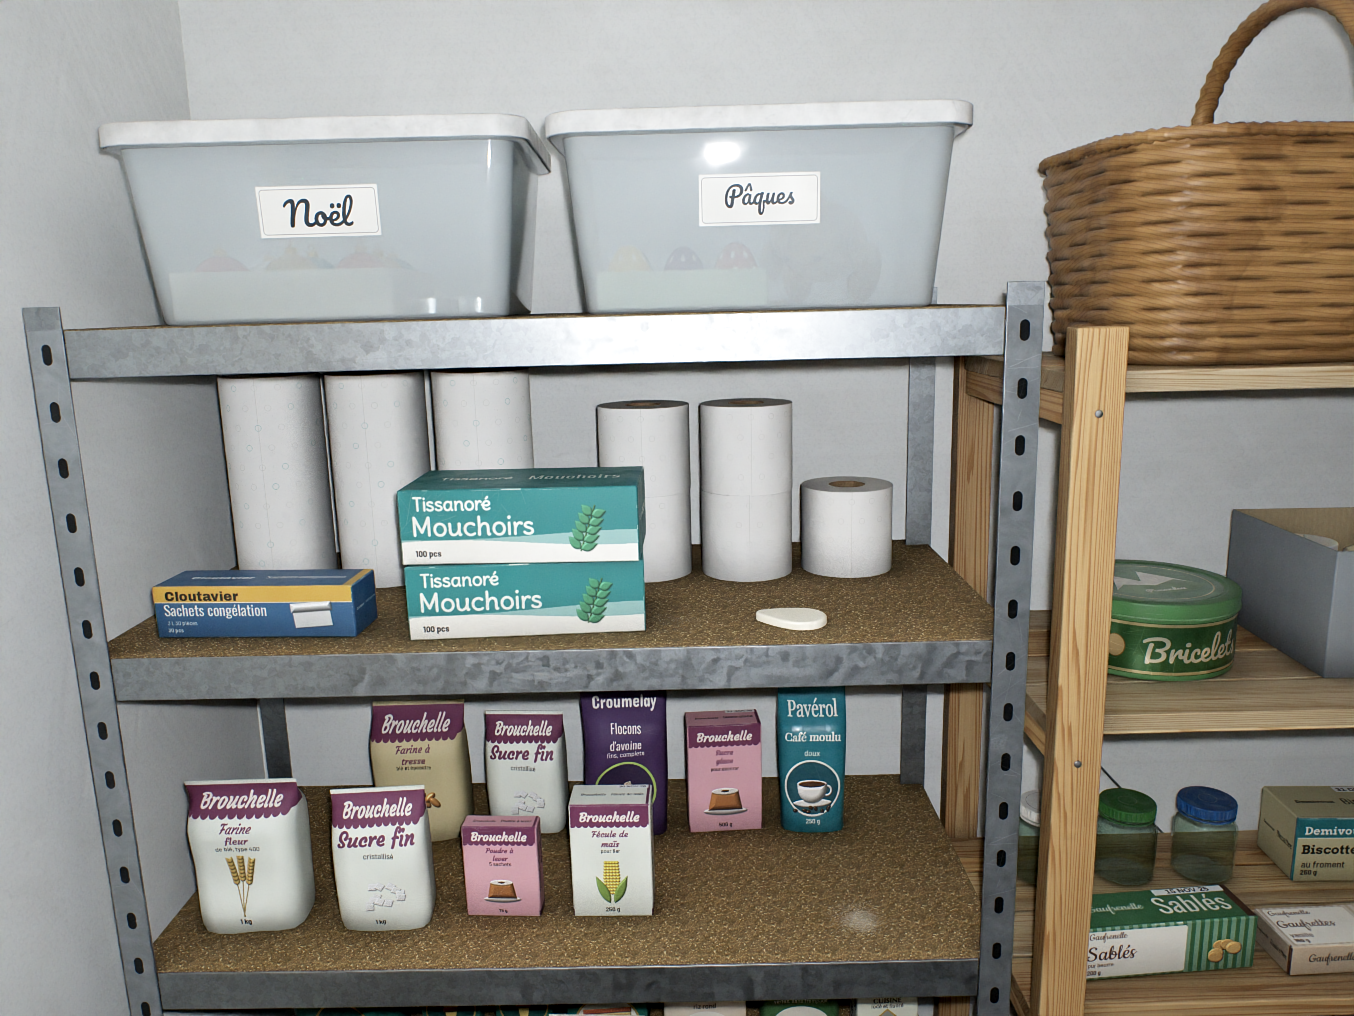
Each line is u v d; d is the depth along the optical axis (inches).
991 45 47.28
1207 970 42.01
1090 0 46.86
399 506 36.59
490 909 41.84
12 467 34.71
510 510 36.53
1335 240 35.34
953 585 42.65
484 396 42.79
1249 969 41.98
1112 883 48.47
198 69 47.62
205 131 34.45
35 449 35.98
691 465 51.35
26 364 35.58
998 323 33.63
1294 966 41.38
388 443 43.43
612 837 40.96
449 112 47.98
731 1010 50.09
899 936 39.89
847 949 39.18
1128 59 47.37
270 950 39.94
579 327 33.71
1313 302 35.91
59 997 36.47
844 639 36.25
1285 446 51.03
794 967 38.51
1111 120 47.93
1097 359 33.83
